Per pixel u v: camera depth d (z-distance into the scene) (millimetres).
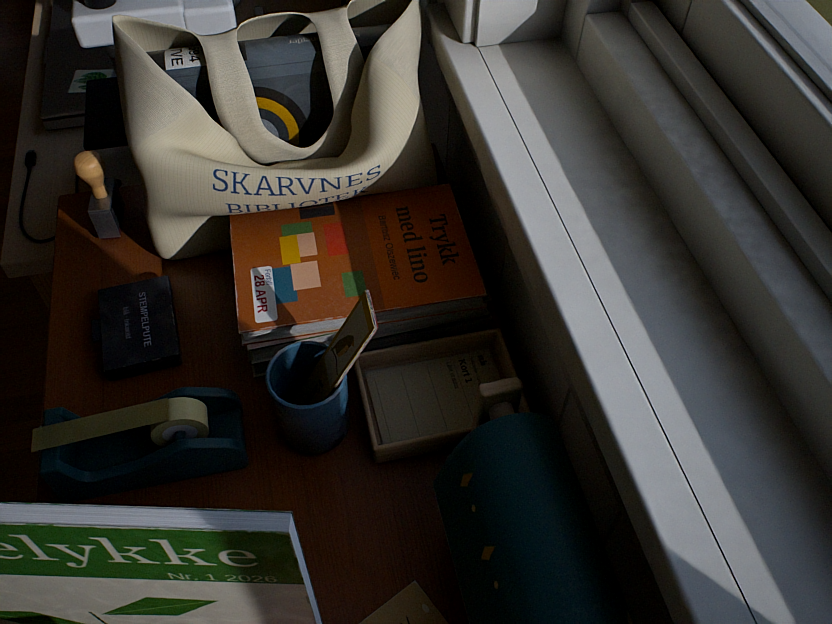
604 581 447
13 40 2415
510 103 619
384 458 602
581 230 533
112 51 787
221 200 645
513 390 525
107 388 645
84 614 368
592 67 624
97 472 569
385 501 588
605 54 597
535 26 664
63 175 964
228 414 611
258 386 649
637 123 565
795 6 525
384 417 625
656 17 593
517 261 623
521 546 459
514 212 545
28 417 1588
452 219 682
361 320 535
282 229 671
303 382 623
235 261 647
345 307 619
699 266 514
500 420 506
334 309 618
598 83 618
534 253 520
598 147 587
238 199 644
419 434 616
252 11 1201
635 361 466
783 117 486
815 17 517
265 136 686
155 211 672
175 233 704
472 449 508
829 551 395
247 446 614
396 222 679
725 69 537
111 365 639
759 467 423
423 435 616
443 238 668
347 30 660
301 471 602
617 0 618
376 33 675
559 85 635
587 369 462
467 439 514
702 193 495
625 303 493
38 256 880
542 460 488
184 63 646
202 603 350
